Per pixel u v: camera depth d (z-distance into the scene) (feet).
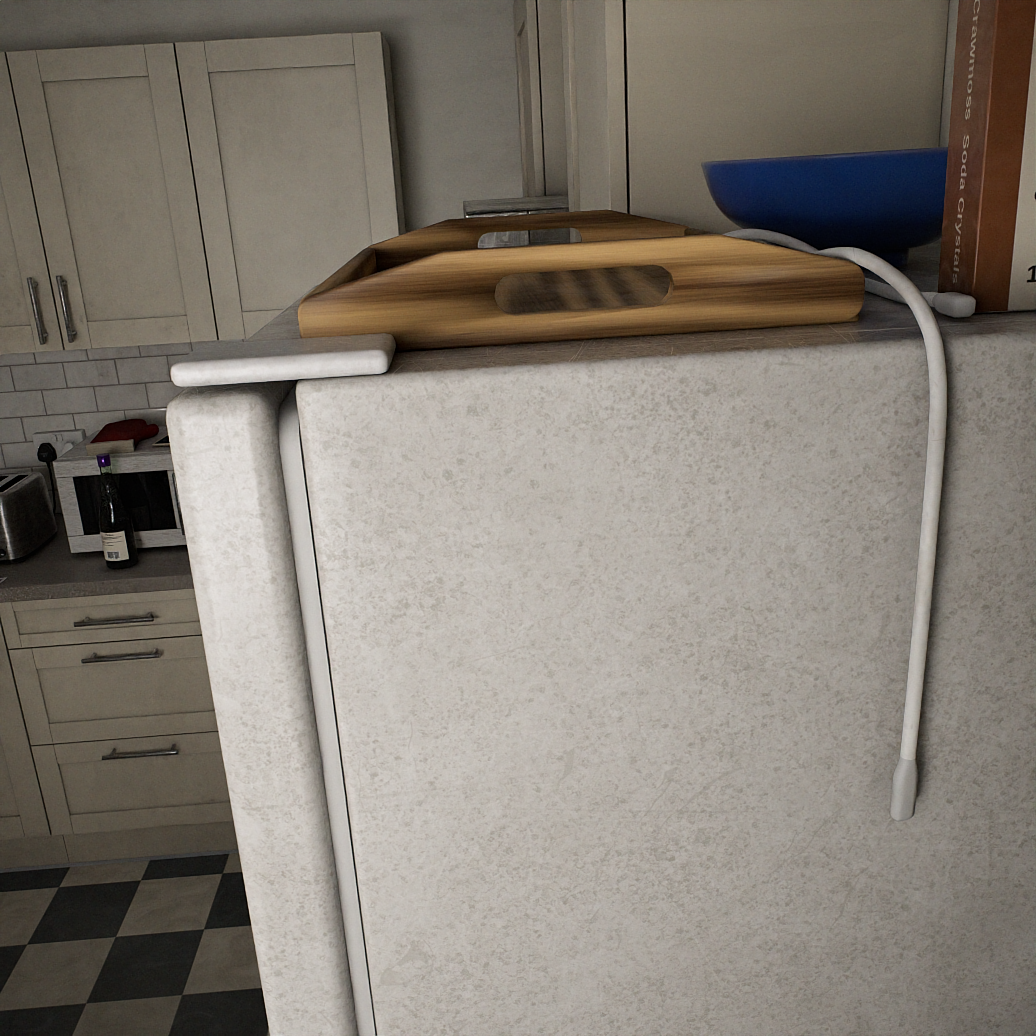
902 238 2.476
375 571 1.683
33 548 9.200
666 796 1.851
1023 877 1.954
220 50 8.186
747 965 1.983
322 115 8.404
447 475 1.638
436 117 9.444
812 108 3.297
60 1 8.971
